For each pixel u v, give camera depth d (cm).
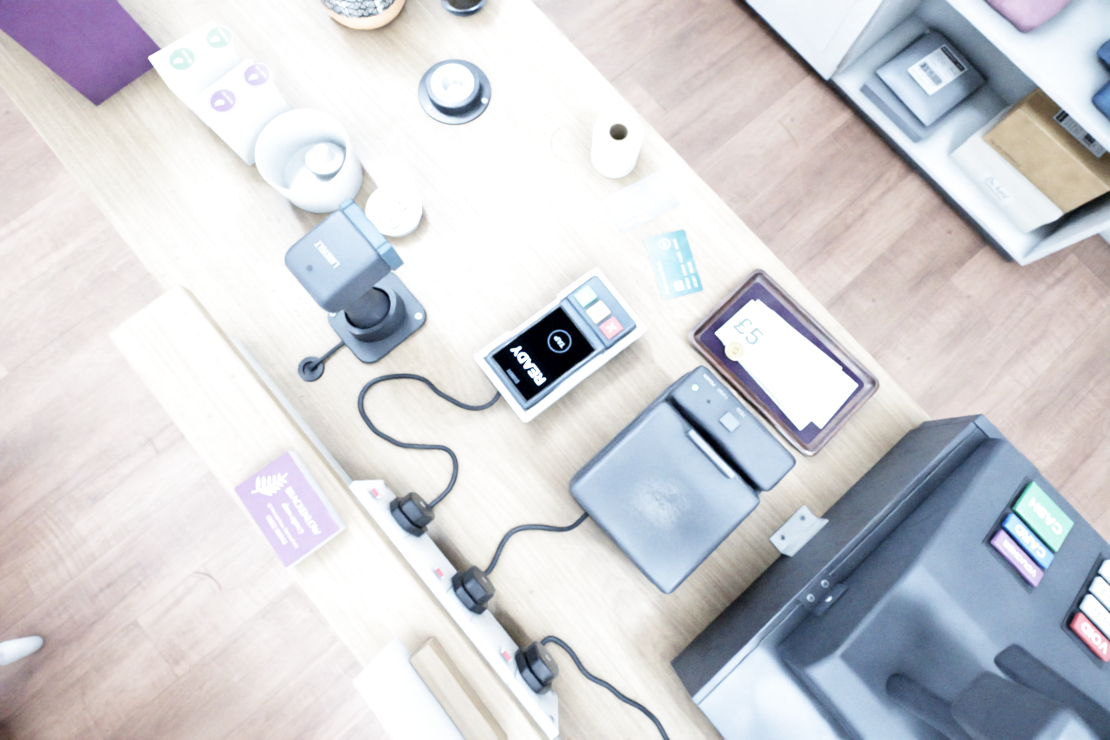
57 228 164.2
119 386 157.1
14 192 165.5
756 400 68.5
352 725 144.8
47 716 142.5
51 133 71.9
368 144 73.2
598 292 66.5
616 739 62.3
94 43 67.4
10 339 158.2
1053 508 53.6
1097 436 165.2
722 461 53.7
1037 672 38.3
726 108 178.9
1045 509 53.4
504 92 75.2
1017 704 29.8
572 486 54.3
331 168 70.6
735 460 55.6
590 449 67.6
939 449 59.2
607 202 73.0
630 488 54.1
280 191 66.2
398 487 66.0
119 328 53.3
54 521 150.5
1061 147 142.5
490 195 72.7
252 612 148.5
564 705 62.7
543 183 73.2
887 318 169.0
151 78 73.7
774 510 67.2
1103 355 169.6
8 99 170.4
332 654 147.5
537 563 65.2
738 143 177.0
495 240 71.7
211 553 150.6
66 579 148.2
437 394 67.6
